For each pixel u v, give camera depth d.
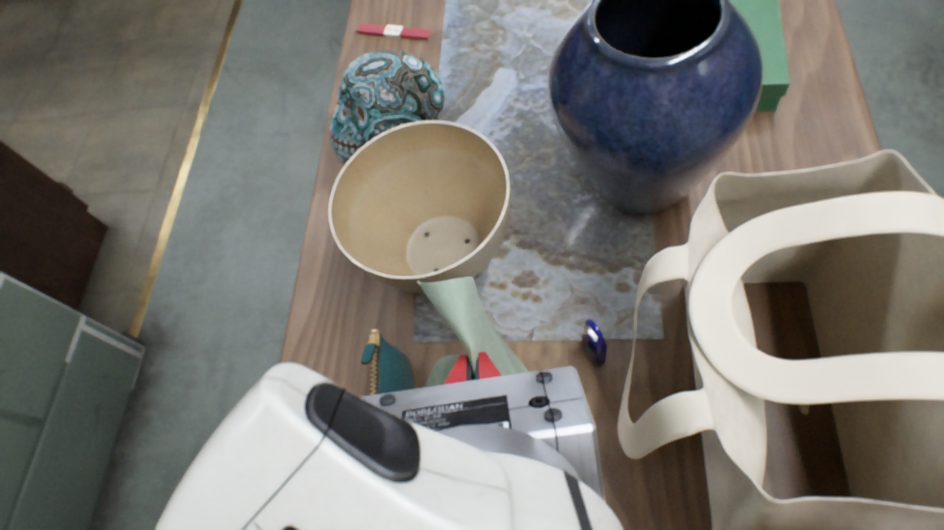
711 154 0.526
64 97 2.189
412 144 0.676
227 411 1.510
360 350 0.678
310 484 0.142
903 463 0.449
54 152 2.065
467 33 0.870
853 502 0.342
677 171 0.536
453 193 0.714
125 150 2.004
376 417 0.159
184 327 1.646
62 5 2.457
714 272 0.437
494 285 0.682
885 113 1.538
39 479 1.312
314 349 0.690
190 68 2.130
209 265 1.725
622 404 0.558
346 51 0.903
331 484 0.140
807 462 0.545
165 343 1.634
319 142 1.857
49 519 1.332
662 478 0.562
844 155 0.674
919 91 1.548
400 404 0.230
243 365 1.560
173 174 1.913
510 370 0.360
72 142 2.071
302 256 0.751
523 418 0.209
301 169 1.822
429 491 0.144
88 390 1.449
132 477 1.478
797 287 0.618
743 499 0.428
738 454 0.378
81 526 1.413
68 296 1.712
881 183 0.455
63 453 1.374
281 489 0.143
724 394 0.404
